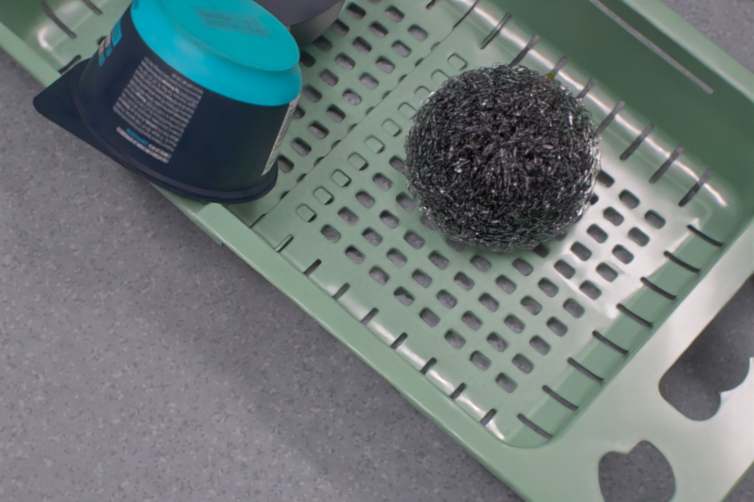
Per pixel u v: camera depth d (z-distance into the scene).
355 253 0.710
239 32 0.627
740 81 0.655
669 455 0.597
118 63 0.616
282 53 0.633
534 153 0.685
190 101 0.605
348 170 0.717
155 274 0.704
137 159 0.619
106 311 0.698
